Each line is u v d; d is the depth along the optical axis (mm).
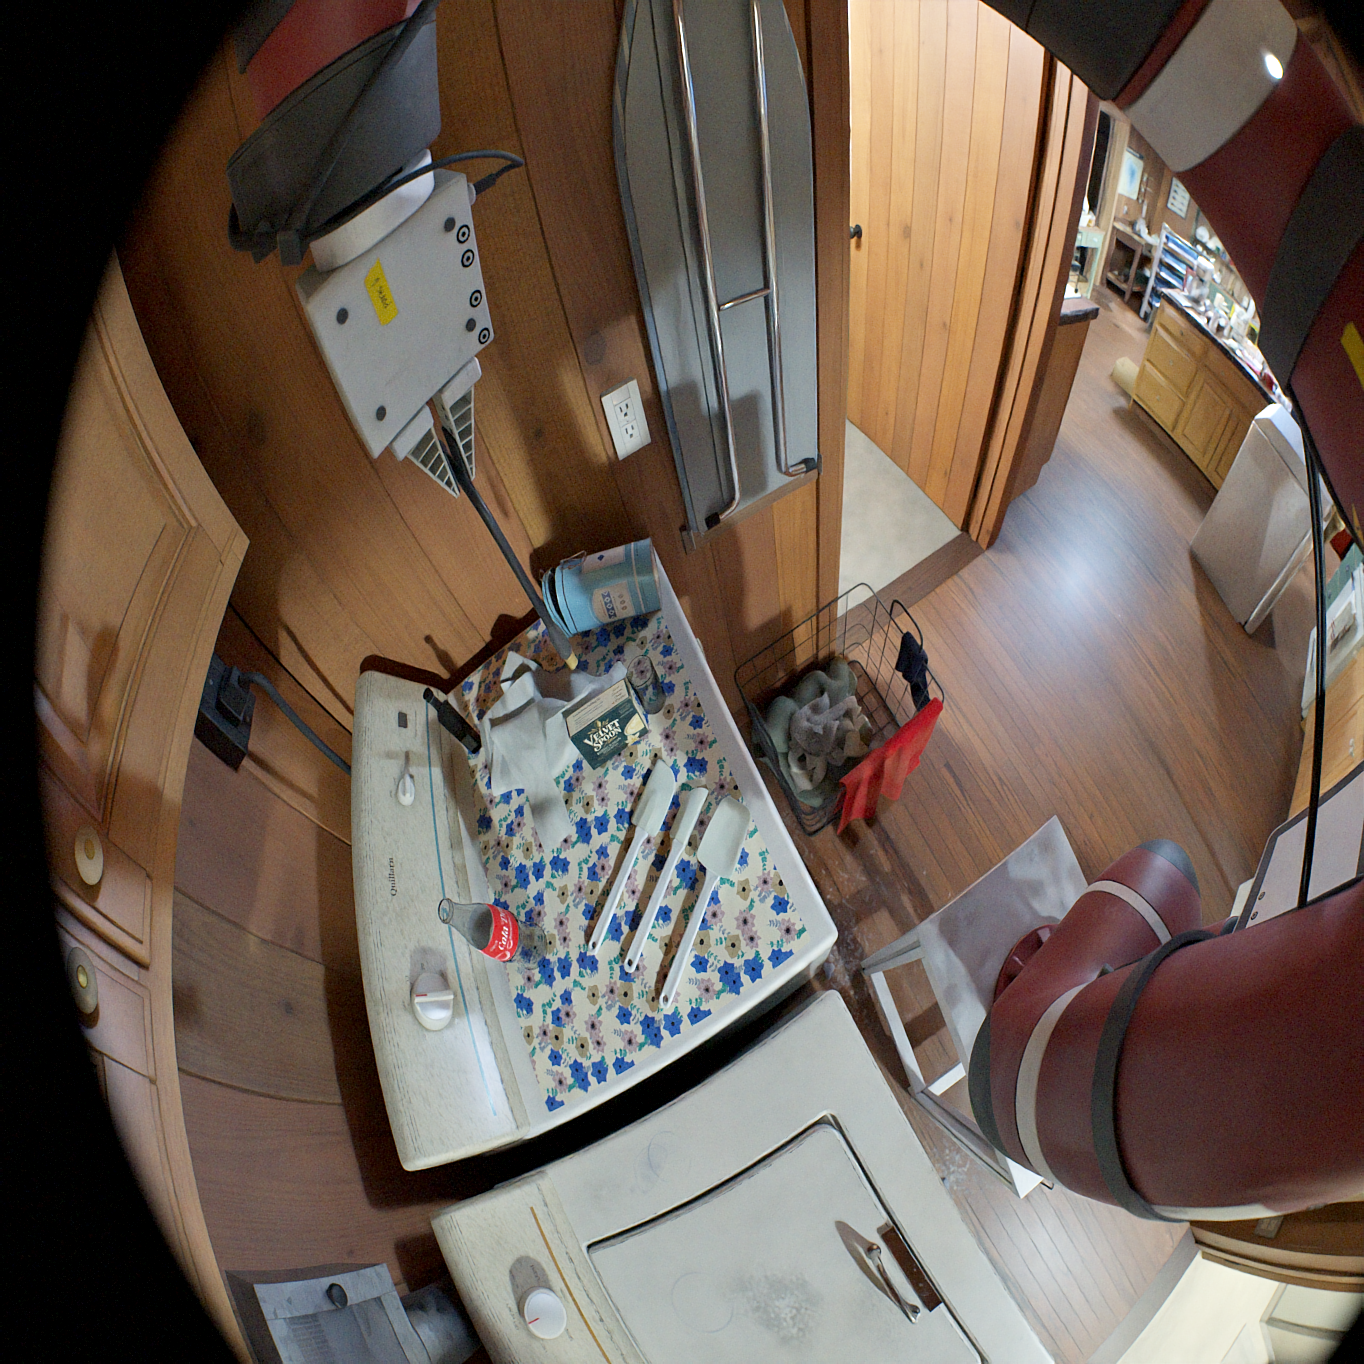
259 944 267
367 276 95
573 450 729
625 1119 1011
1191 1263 535
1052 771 1552
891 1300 335
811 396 896
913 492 2217
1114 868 317
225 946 194
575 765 683
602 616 740
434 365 158
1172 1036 87
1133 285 3774
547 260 494
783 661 1619
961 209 1193
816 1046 504
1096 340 3205
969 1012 558
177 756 106
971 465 1821
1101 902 295
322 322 85
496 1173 552
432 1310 176
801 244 653
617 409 709
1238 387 1619
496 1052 473
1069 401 2645
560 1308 274
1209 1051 66
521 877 610
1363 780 117
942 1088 1040
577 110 365
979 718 1672
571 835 638
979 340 1457
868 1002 1290
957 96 905
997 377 1484
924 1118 1110
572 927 578
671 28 311
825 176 609
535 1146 716
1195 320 1729
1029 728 1636
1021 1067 198
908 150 1208
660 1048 508
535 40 255
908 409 2020
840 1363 293
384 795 527
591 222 496
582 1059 497
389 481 518
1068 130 710
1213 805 1377
